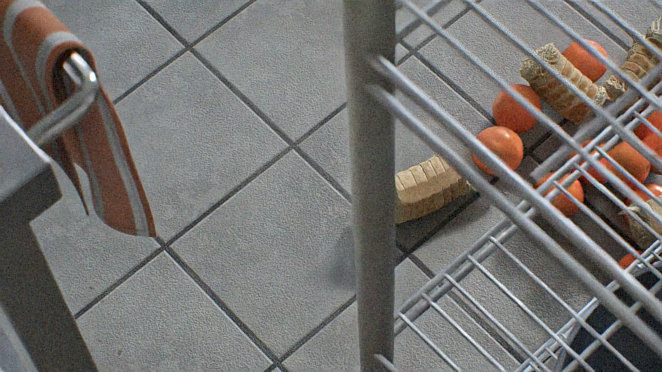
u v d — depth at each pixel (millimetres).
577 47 1741
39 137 775
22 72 860
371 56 667
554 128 644
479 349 981
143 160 1740
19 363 1399
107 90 1792
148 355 1616
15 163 750
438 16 1829
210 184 1721
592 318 1162
